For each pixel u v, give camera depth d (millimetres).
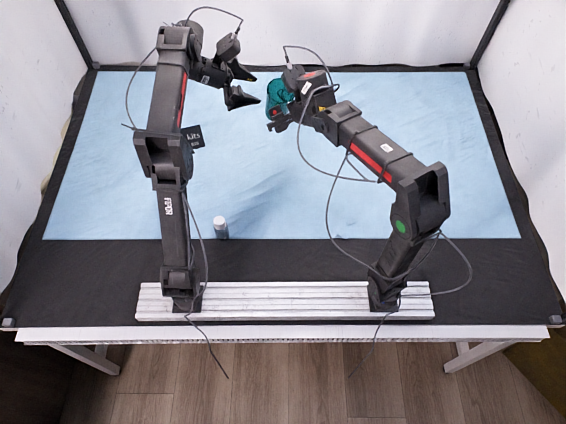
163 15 1335
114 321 1012
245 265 1092
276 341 1030
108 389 1634
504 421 1592
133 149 1289
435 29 1378
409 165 670
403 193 642
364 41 1427
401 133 1336
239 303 1007
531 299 1053
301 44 1433
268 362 1692
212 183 1226
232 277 1074
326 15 1335
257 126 1345
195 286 920
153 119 746
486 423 1588
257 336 1000
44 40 1243
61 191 1206
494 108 1387
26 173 1145
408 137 1327
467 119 1370
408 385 1653
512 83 1283
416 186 639
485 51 1445
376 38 1411
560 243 1072
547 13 1117
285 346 1725
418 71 1489
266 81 1454
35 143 1168
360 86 1446
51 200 1190
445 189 669
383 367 1687
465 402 1624
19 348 1249
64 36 1331
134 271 1080
